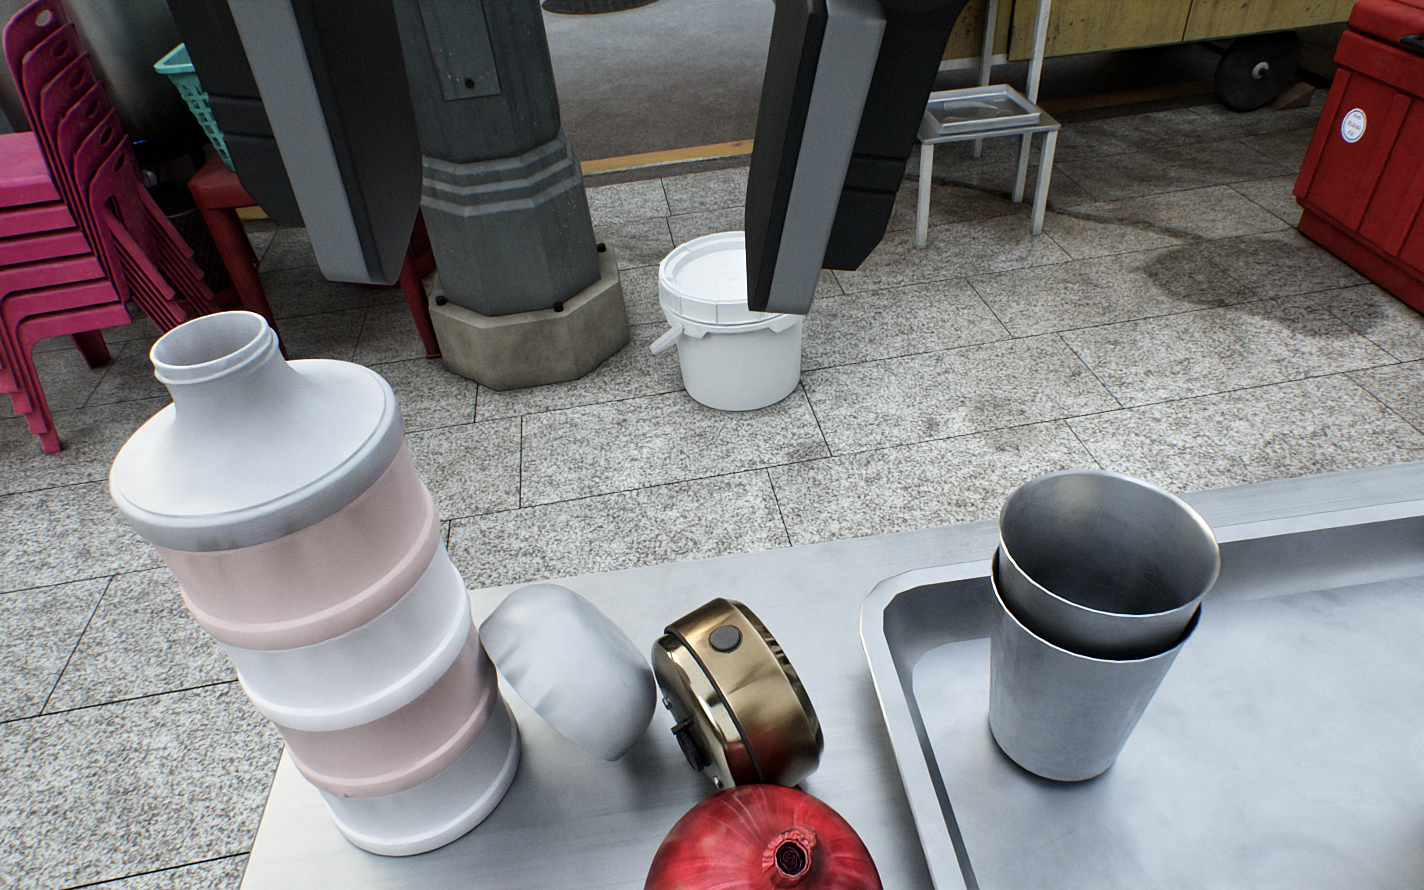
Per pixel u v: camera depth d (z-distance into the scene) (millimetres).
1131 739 361
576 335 1926
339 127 81
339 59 79
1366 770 344
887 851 333
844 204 94
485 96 1646
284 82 78
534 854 342
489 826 352
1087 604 353
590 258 1945
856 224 97
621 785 362
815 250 94
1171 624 278
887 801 349
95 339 2144
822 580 441
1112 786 346
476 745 338
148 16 1912
